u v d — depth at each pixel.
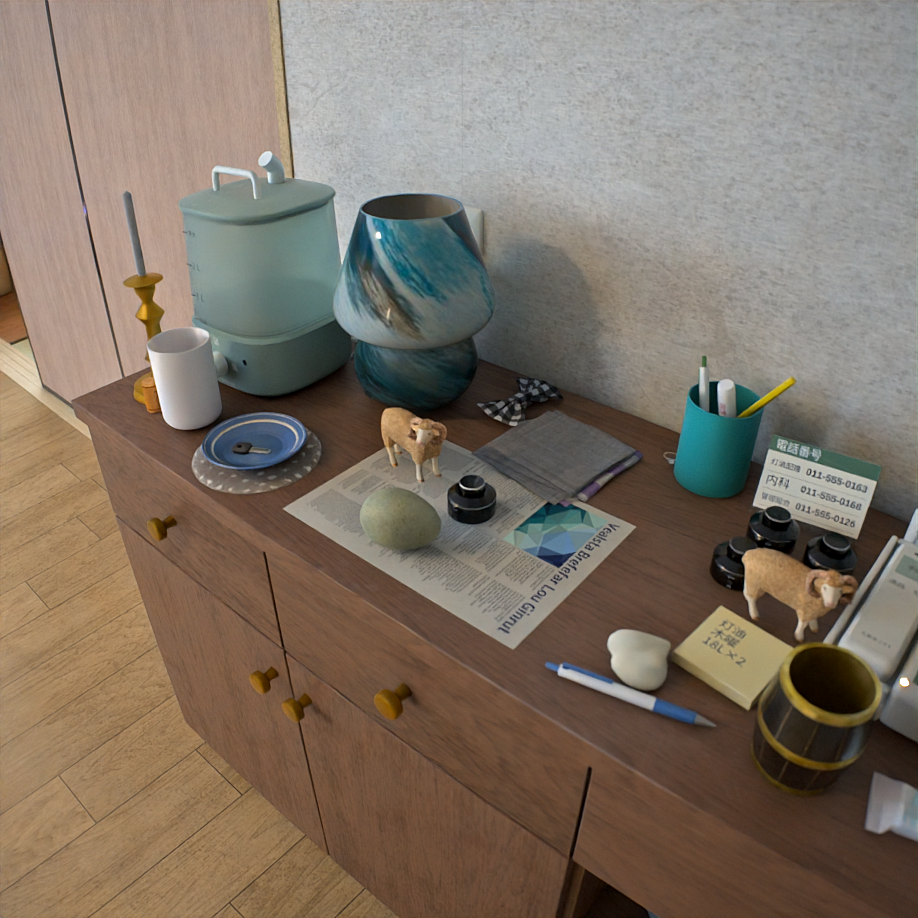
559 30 0.792
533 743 0.609
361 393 0.992
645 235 0.837
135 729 1.468
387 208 0.901
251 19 1.120
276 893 1.190
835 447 0.791
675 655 0.604
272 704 0.986
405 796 0.831
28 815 1.288
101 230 1.767
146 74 1.370
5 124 1.996
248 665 0.980
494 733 0.642
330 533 0.753
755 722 0.521
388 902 1.061
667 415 0.922
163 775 1.380
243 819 1.308
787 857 0.459
